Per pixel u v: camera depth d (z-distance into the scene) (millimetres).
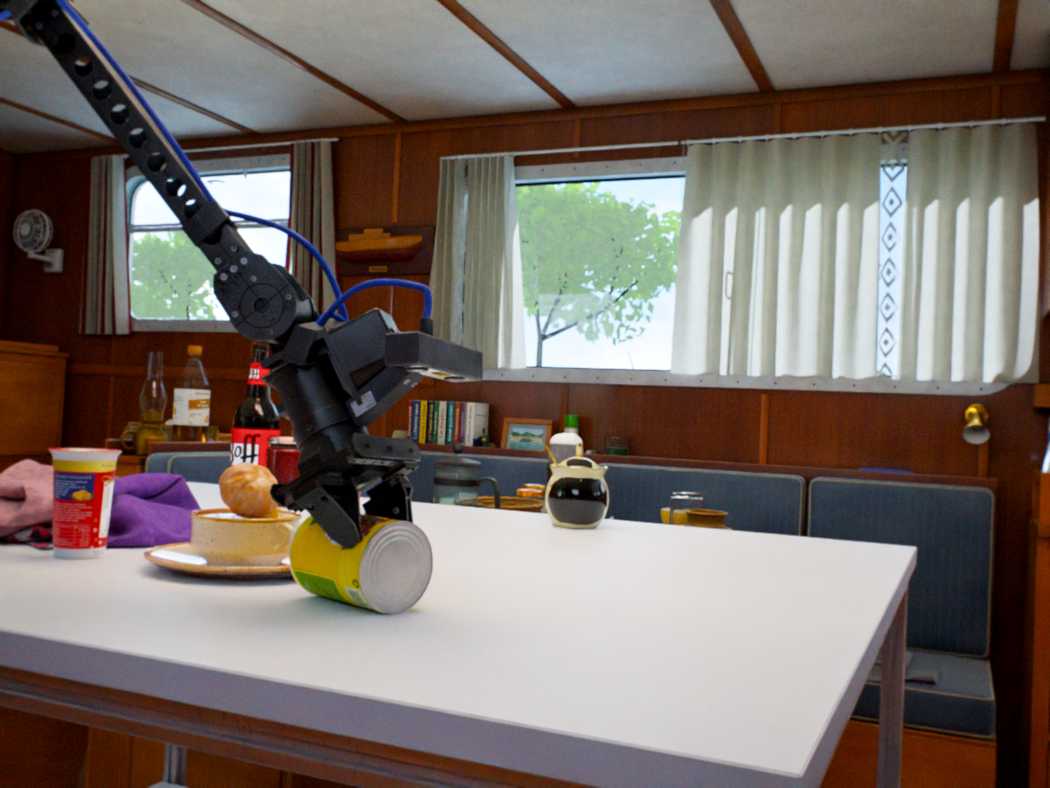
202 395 2536
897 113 2894
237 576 943
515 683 621
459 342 3372
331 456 803
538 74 2980
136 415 3973
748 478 2795
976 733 2189
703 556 1278
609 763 519
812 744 528
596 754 522
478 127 3429
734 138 3039
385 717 573
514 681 626
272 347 917
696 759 500
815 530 2716
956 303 2777
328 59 2952
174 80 3213
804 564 1248
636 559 1219
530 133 3351
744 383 3028
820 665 709
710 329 3056
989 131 2731
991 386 2761
